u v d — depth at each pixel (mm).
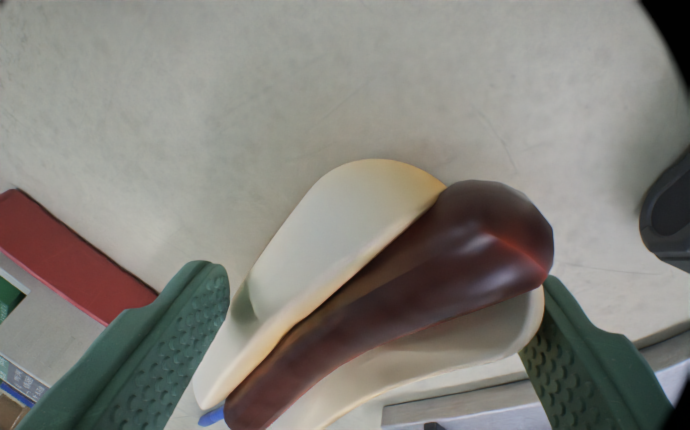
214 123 103
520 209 52
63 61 100
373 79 85
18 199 144
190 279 90
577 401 59
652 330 116
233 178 116
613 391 52
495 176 94
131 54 94
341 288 86
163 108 104
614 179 85
